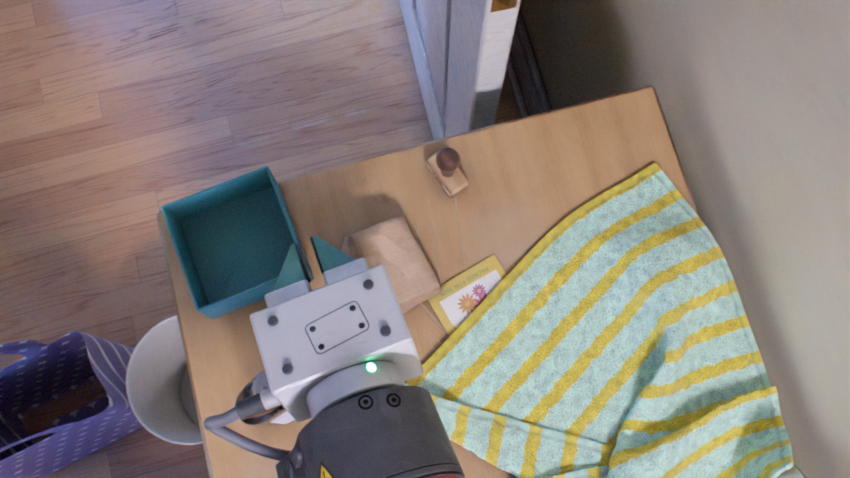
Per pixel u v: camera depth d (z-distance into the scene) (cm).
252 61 176.4
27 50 176.7
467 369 87.1
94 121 173.5
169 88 175.1
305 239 90.6
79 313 165.1
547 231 90.9
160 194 170.3
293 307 50.4
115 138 172.7
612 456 83.6
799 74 71.8
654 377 84.6
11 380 138.3
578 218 90.8
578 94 139.4
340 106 174.4
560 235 90.3
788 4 70.7
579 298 88.9
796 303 82.9
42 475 154.6
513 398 86.6
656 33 100.2
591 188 92.0
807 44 69.4
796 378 87.1
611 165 92.5
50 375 147.5
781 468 78.9
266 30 177.9
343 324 49.6
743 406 85.1
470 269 89.8
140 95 174.7
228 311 88.1
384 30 178.0
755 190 85.3
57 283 166.3
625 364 87.5
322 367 48.6
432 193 91.8
